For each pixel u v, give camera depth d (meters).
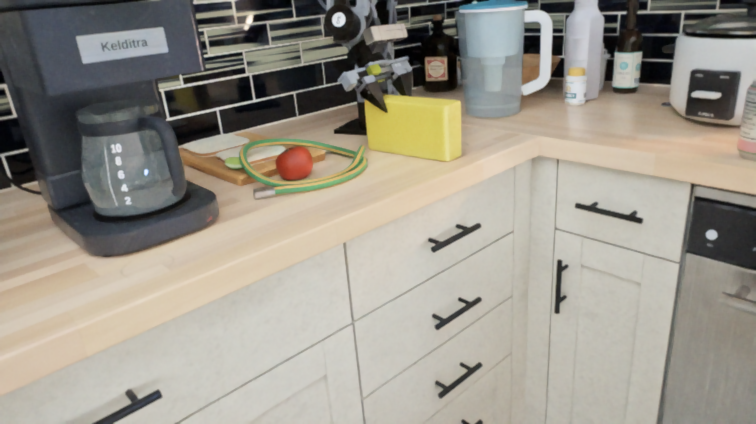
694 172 0.900
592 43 1.307
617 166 0.994
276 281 0.762
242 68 1.291
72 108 0.770
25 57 0.620
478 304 1.133
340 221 0.779
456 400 1.161
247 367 0.761
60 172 0.779
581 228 1.110
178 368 0.688
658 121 1.130
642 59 1.471
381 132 1.057
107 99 0.798
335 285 0.841
